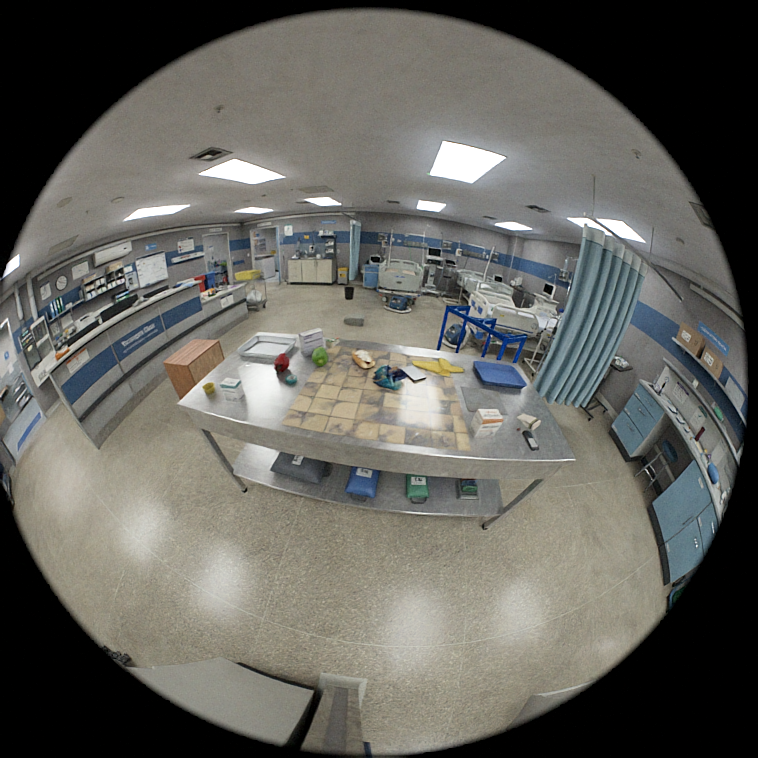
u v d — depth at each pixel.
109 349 1.337
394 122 0.926
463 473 0.784
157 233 3.038
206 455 1.519
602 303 1.218
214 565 0.854
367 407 0.879
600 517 1.026
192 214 3.231
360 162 1.899
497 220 4.084
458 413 0.873
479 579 0.904
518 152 0.902
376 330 3.756
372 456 0.783
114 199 0.765
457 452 0.712
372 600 0.844
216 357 1.944
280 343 1.295
